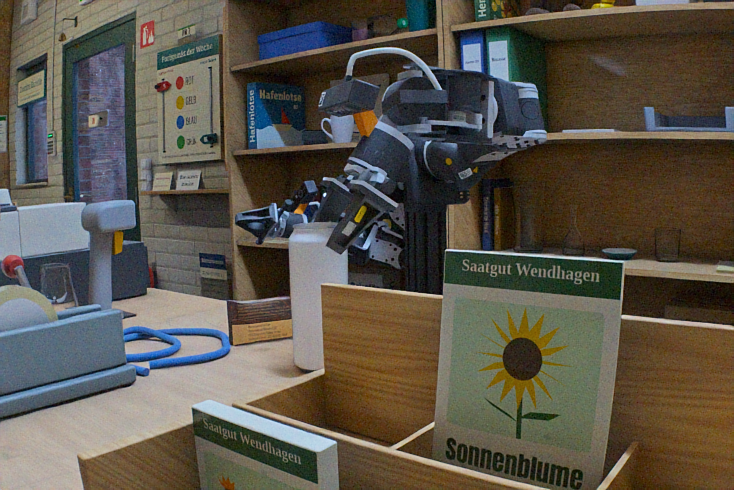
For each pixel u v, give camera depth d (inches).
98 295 38.67
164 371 28.78
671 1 60.40
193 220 129.43
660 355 9.75
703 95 66.77
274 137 100.79
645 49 70.40
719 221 67.64
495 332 10.45
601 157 76.11
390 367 13.29
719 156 66.64
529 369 10.06
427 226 47.94
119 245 40.01
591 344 9.42
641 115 72.09
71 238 42.48
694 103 67.65
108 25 145.05
